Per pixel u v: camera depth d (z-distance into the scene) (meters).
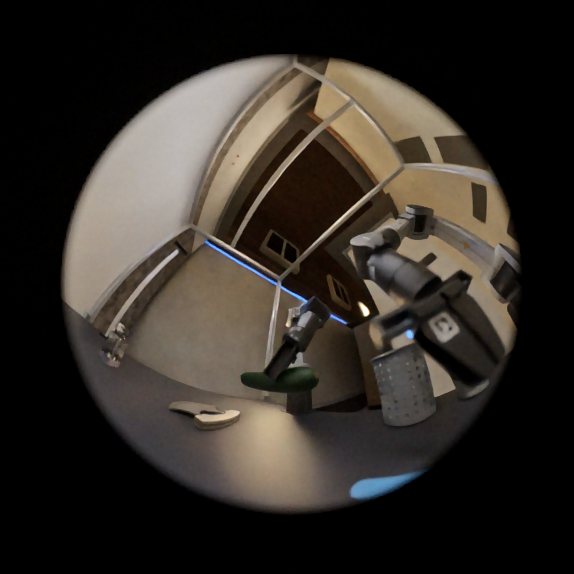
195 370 0.868
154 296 0.909
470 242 0.083
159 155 0.150
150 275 0.385
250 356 1.394
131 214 0.204
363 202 0.633
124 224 0.189
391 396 0.108
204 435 0.061
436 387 0.224
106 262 0.152
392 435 0.053
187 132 0.164
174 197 0.417
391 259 0.118
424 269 0.080
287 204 4.070
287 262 3.097
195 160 0.350
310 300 0.339
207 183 0.716
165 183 0.290
